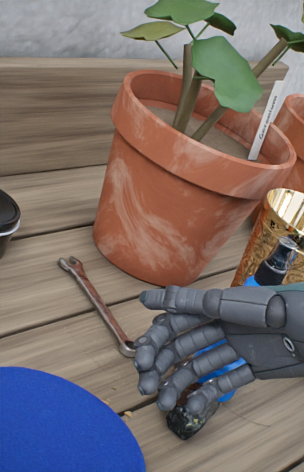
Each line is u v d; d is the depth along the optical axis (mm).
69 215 1049
